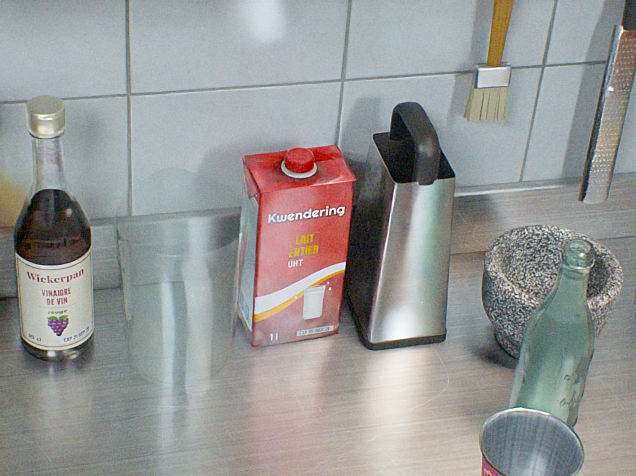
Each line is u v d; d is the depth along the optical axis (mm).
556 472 1210
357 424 1302
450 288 1464
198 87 1327
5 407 1290
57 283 1277
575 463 1173
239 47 1311
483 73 1350
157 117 1337
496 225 1497
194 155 1374
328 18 1314
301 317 1365
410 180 1391
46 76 1283
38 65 1274
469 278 1478
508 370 1373
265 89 1346
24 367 1331
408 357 1377
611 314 1356
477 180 1477
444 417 1317
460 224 1484
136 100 1321
